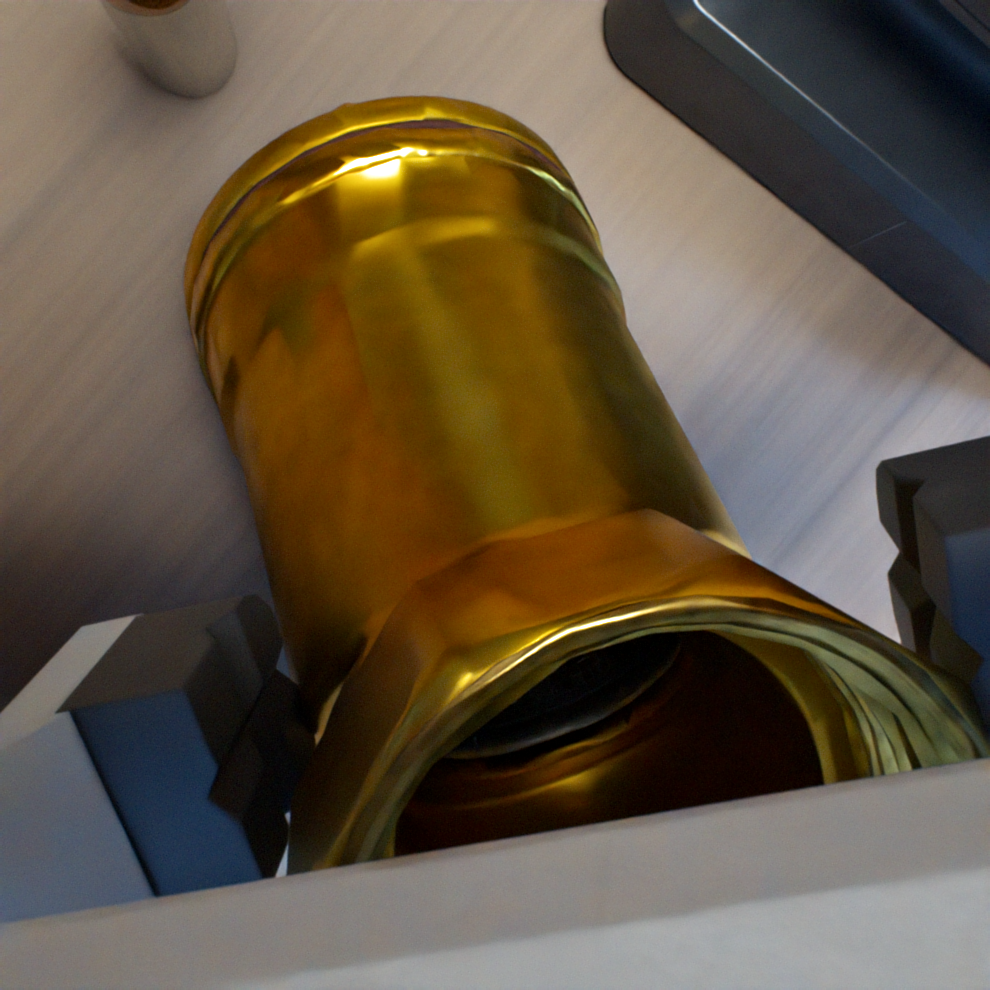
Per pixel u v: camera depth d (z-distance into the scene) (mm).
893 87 138
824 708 79
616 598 59
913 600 76
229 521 149
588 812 108
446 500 82
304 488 90
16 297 139
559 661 60
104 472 145
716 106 144
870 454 166
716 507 92
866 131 138
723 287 157
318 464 90
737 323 159
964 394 168
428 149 102
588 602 60
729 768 98
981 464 70
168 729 70
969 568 63
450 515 81
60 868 69
